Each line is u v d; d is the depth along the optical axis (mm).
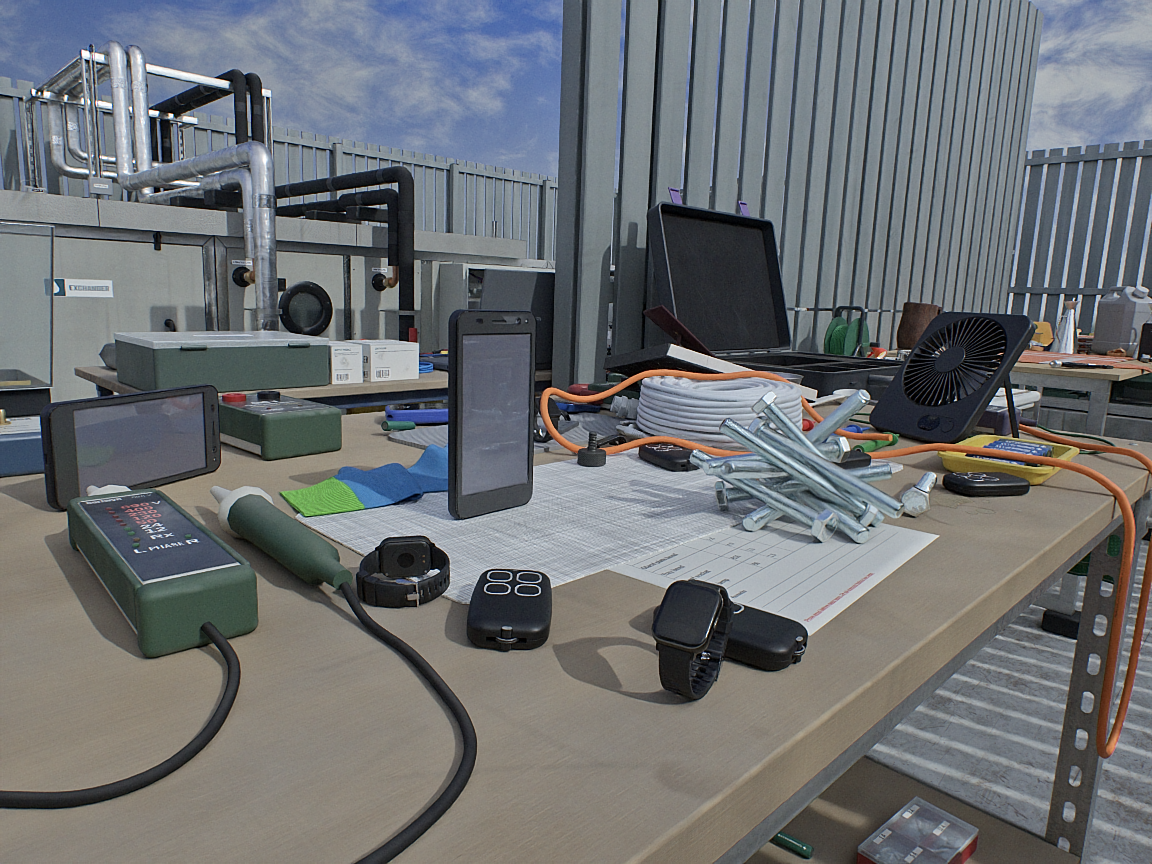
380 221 3425
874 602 390
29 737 251
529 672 306
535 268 3765
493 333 494
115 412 516
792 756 266
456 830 215
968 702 1892
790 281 2285
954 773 1603
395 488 540
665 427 750
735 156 1998
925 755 1663
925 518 547
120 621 337
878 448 790
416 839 209
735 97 1960
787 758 263
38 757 241
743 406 717
